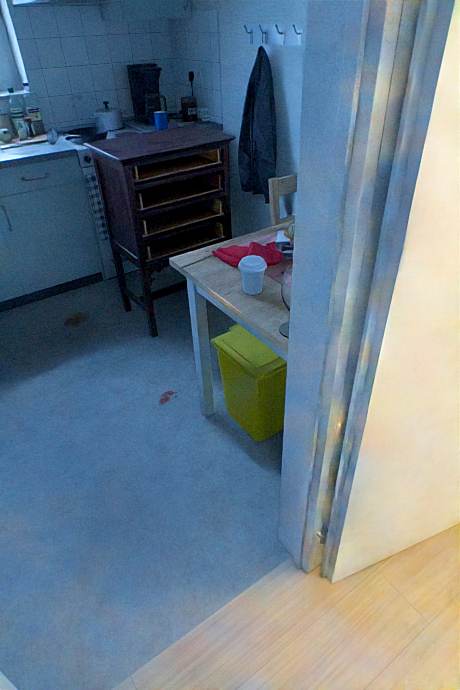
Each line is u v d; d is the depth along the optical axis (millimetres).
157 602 1343
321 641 1247
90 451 1821
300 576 1393
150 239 2151
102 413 1995
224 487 1664
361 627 1273
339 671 1189
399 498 1213
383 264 740
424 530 1422
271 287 1361
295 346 987
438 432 1089
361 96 621
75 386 2148
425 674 1179
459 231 729
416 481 1195
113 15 2591
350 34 588
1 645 1262
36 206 2481
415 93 590
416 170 633
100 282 2992
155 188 2297
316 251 816
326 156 714
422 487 1232
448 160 640
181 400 2048
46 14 2567
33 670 1211
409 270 734
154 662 1218
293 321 958
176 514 1579
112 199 2186
